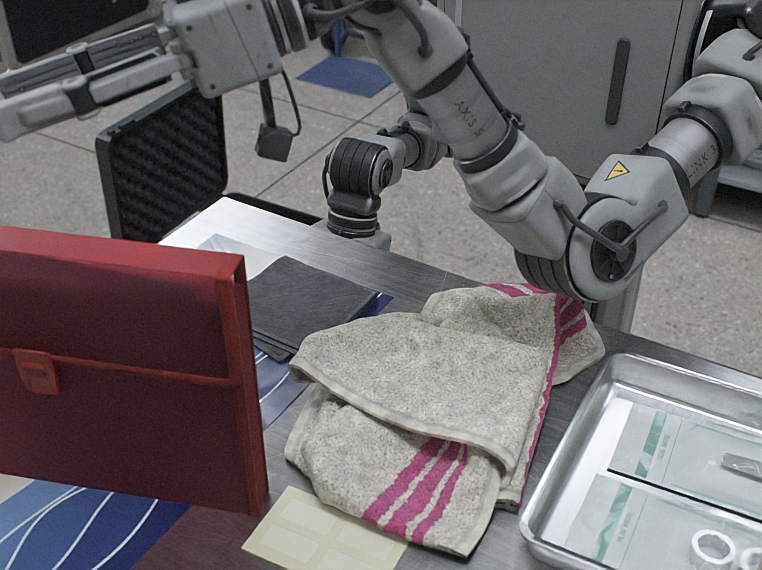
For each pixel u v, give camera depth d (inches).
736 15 36.78
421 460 31.57
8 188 115.88
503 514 30.17
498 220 30.56
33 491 30.91
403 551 28.91
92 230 108.27
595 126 40.79
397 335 34.03
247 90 138.90
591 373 35.62
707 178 107.30
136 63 24.78
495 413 31.71
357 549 28.97
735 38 35.89
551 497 30.21
